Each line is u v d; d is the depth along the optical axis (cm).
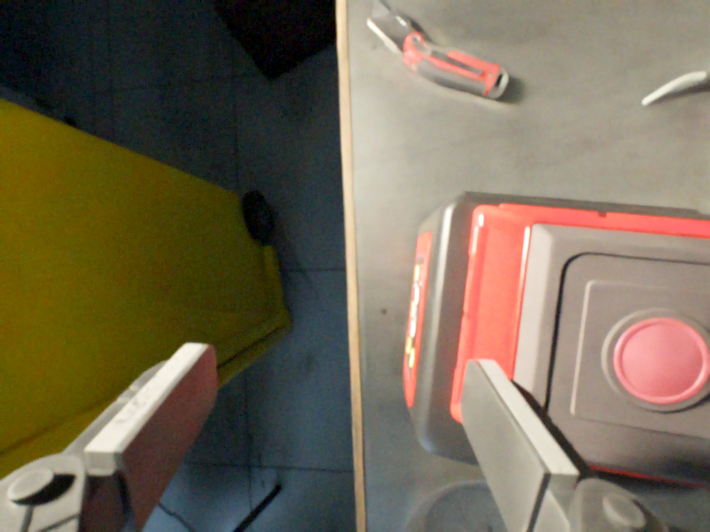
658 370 10.9
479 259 15.7
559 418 11.7
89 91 138.3
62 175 48.7
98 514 5.2
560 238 11.5
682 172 29.1
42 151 46.4
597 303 11.3
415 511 29.1
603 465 11.6
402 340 32.7
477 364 8.6
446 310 16.9
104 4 136.8
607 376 11.3
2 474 33.2
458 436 16.9
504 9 31.0
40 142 46.4
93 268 50.9
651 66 29.4
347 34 33.1
